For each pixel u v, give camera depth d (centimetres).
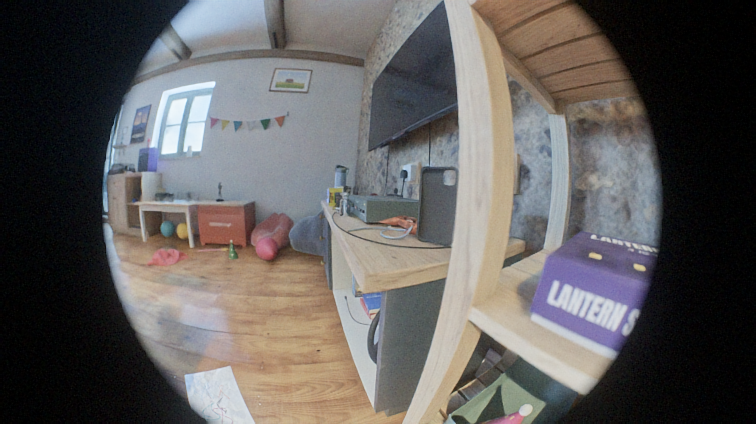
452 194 34.1
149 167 100.5
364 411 31.8
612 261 6.6
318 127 211.6
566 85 18.7
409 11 96.3
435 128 82.0
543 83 21.7
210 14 68.7
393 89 92.6
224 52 135.1
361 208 56.8
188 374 19.4
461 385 40.1
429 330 28.4
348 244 33.3
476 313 14.0
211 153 161.2
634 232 12.5
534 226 39.1
